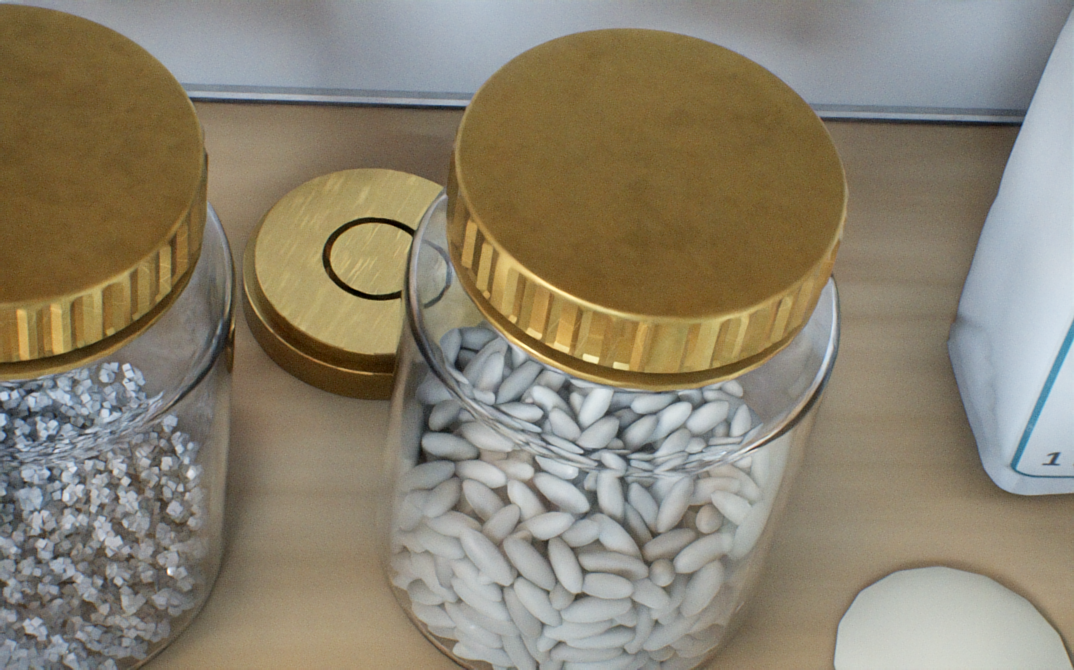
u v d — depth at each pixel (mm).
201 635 525
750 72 474
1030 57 633
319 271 571
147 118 448
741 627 542
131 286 431
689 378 450
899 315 603
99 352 438
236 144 611
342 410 565
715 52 476
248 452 555
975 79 638
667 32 478
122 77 454
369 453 559
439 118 624
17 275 423
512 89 464
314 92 625
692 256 444
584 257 440
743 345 447
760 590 549
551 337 444
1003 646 541
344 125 619
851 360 592
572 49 472
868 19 619
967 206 627
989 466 571
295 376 568
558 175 452
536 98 463
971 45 628
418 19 607
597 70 469
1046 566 562
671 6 610
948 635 541
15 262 425
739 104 468
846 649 538
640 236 445
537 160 453
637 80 469
